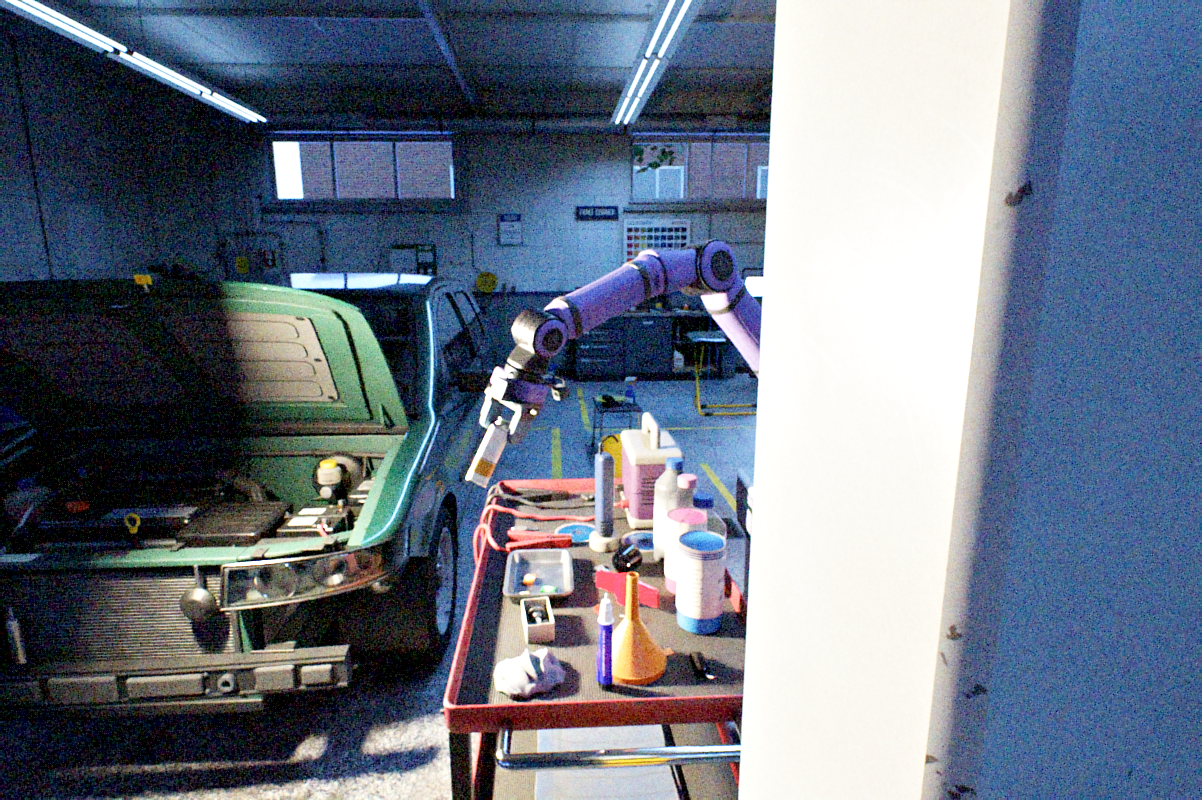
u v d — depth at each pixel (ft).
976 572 0.454
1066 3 0.377
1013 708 0.463
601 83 25.128
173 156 25.955
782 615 0.809
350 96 25.869
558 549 4.605
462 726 2.937
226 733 6.759
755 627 0.920
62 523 6.400
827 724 0.679
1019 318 0.415
